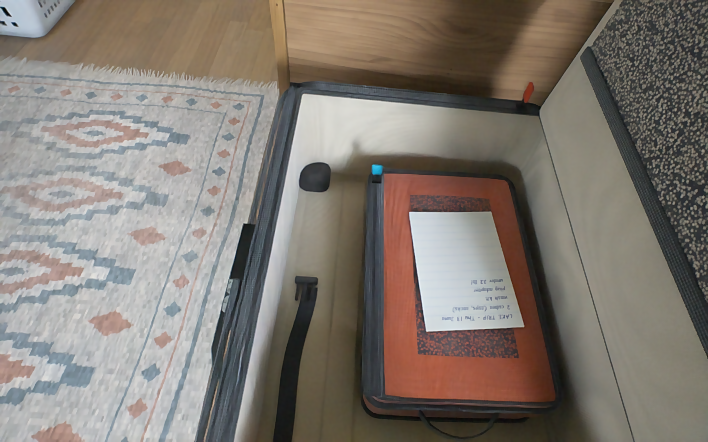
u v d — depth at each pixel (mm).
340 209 605
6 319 1020
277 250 474
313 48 589
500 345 415
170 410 939
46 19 1648
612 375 356
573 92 433
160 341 1023
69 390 944
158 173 1316
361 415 451
